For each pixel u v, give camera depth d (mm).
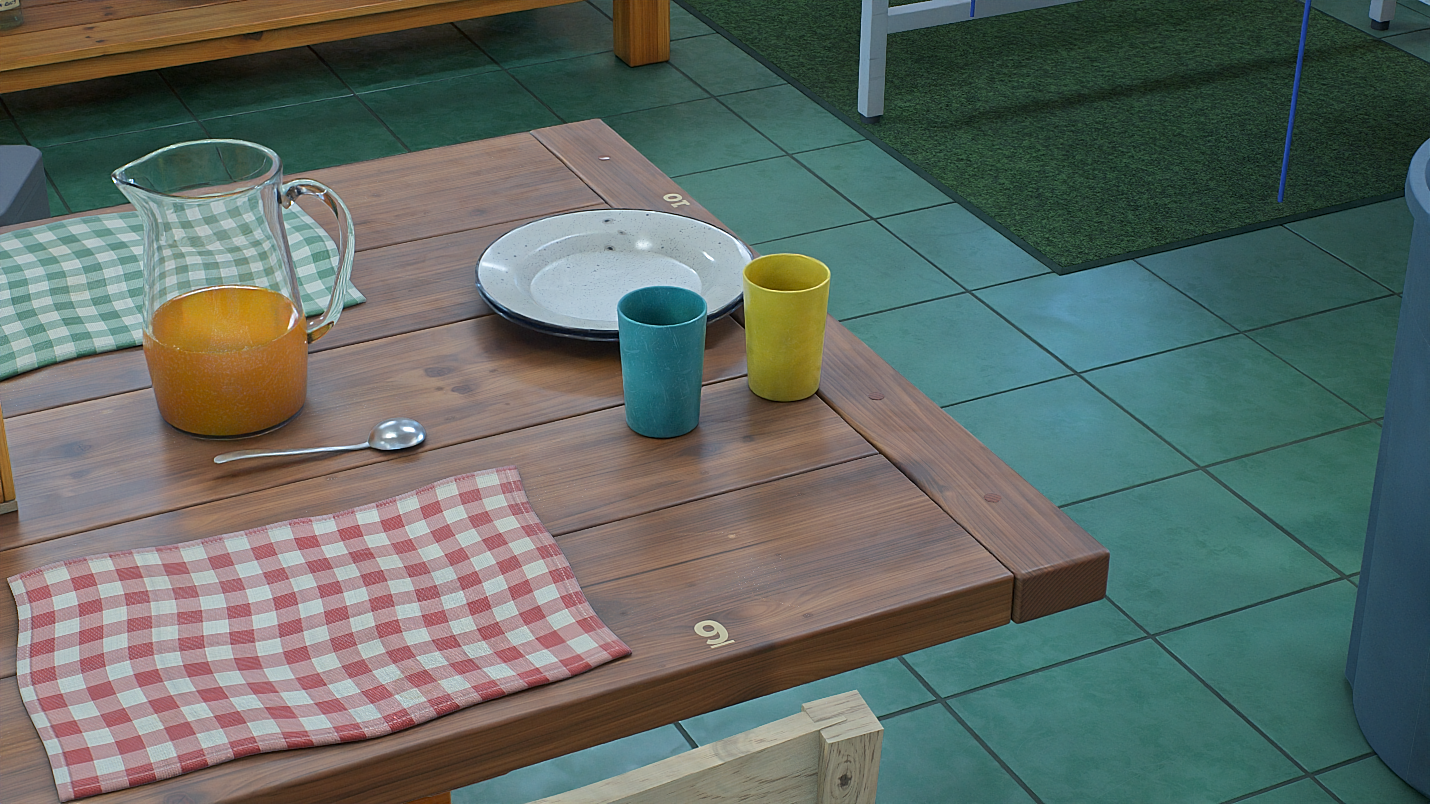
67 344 2069
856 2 5061
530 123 4483
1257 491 3325
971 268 3944
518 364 2048
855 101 4571
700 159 4337
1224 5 5051
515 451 1918
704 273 2170
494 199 2349
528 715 1611
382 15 4470
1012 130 4448
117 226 2283
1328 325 3769
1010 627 3030
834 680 2927
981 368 3638
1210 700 2896
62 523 1820
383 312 2133
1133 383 3598
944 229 4078
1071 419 3501
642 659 1666
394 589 1736
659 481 1878
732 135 4436
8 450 1916
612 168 2417
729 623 1706
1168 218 4107
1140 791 2741
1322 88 4638
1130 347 3701
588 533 1810
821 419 1966
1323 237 4055
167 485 1869
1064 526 1822
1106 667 2955
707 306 2082
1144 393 3571
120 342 2072
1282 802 2725
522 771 2768
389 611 1712
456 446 1925
